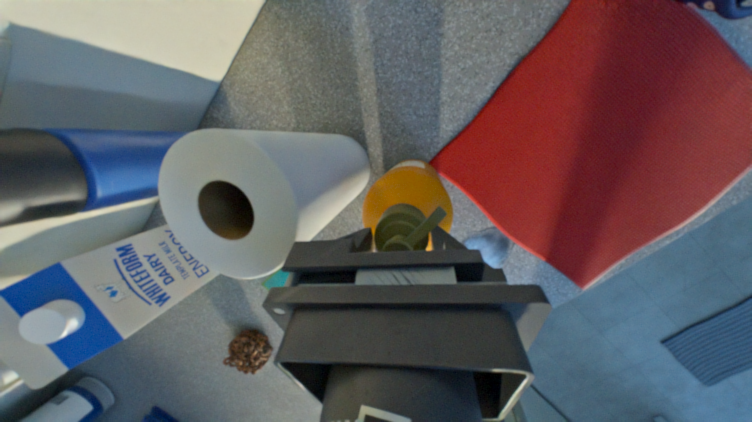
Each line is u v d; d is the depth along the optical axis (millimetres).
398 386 69
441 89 306
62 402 590
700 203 293
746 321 1170
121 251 222
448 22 284
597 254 332
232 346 476
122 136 228
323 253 107
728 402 1315
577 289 352
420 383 70
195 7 255
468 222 351
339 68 319
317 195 166
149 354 580
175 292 248
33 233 301
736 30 244
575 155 302
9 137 166
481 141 315
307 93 336
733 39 247
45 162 173
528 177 318
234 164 137
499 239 350
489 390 108
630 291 1229
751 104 258
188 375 578
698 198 292
